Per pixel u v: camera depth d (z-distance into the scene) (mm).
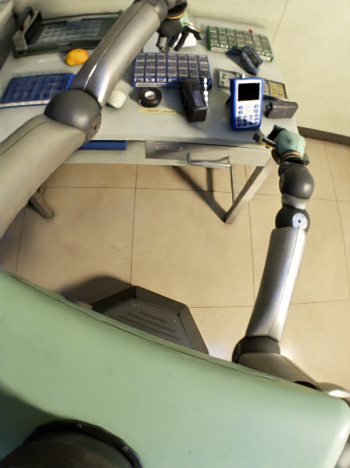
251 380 142
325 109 1449
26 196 328
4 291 137
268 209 1539
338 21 868
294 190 539
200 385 130
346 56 1048
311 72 1198
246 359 473
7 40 848
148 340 169
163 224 1462
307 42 1023
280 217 552
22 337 126
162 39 618
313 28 939
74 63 798
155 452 114
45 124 357
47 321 133
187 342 1053
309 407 129
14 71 795
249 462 114
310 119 1555
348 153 1738
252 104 719
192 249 1435
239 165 1609
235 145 782
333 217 1566
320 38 984
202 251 1436
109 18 871
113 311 1066
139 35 434
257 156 831
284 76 1254
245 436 119
